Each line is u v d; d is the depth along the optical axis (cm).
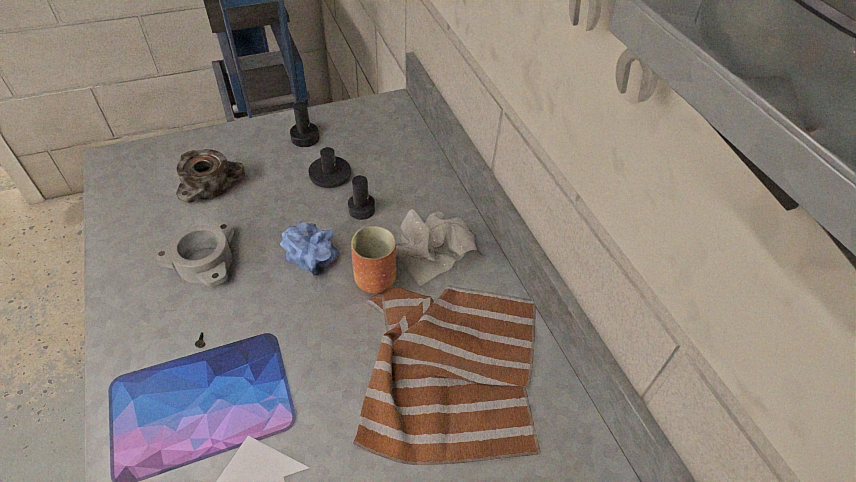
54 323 189.9
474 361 86.0
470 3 88.8
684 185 54.9
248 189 107.7
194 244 96.5
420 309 90.2
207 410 79.6
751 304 50.9
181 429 77.7
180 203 104.7
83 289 198.9
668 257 59.8
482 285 95.5
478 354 86.8
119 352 85.0
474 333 88.8
